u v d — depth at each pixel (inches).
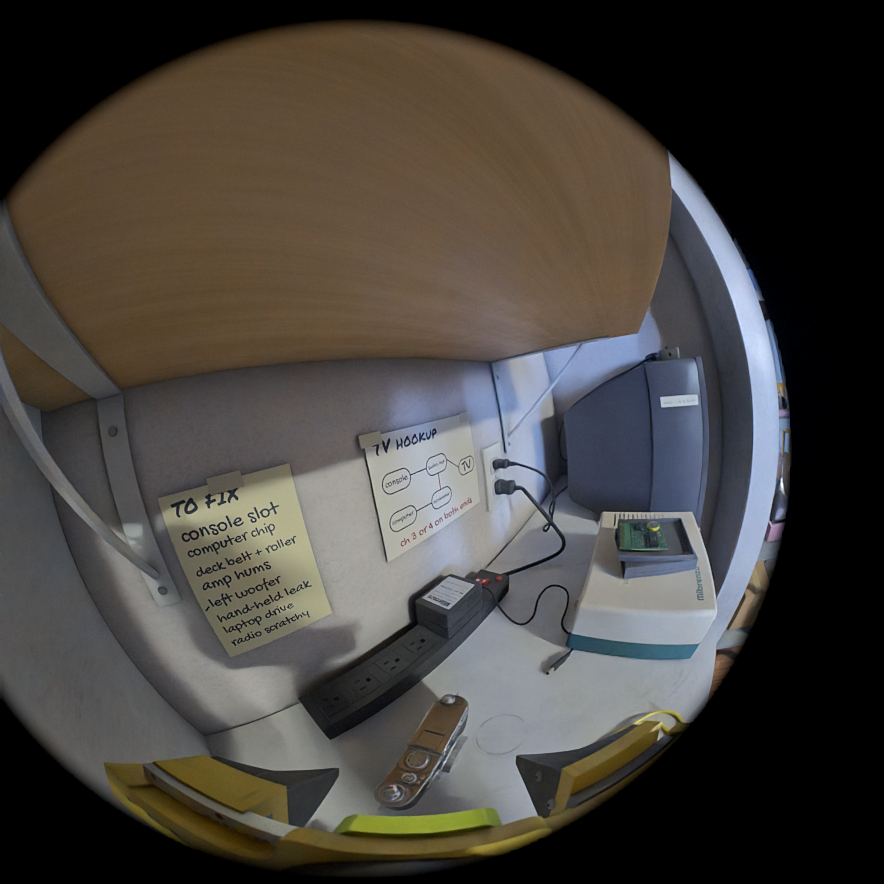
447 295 5.66
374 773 4.47
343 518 10.76
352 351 9.74
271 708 8.03
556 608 10.57
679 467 9.12
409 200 2.33
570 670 6.28
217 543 7.78
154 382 6.92
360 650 10.94
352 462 11.10
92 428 5.66
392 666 9.46
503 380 19.67
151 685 5.29
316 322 6.20
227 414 8.37
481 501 16.79
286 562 9.10
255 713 7.56
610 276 3.68
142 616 6.00
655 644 3.60
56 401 4.25
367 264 3.91
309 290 4.49
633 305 5.19
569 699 4.84
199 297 3.54
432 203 2.38
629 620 5.13
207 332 4.97
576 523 18.06
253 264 3.18
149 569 5.71
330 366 10.67
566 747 2.63
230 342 5.97
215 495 7.88
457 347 11.88
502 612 11.06
